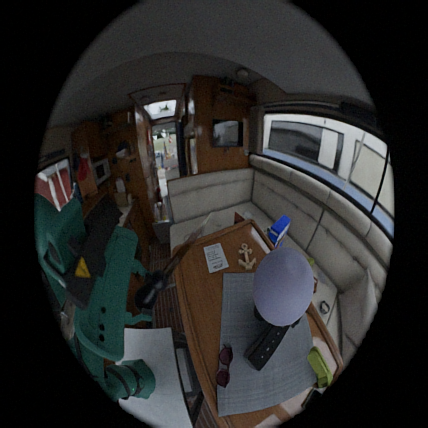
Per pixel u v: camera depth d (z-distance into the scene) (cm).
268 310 16.8
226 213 131.5
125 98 67.0
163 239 181.7
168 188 103.2
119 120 90.4
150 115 163.8
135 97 77.0
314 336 16.0
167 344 30.9
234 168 138.0
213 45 25.6
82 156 48.4
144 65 38.2
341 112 21.0
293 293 14.5
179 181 105.9
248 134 127.1
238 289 40.3
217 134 104.9
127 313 8.8
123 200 124.5
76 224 5.6
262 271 22.1
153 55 33.1
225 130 106.3
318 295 43.1
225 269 48.6
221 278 45.1
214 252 56.6
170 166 478.9
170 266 16.0
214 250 57.6
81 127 37.1
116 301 8.2
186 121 133.0
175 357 27.3
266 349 16.1
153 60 37.8
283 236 68.1
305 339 17.1
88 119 47.0
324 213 57.0
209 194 125.6
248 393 9.8
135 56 17.6
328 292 40.3
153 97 97.4
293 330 22.0
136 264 15.2
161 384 14.7
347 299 21.2
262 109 89.6
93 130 56.1
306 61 15.9
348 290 24.5
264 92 80.6
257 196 140.8
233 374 15.8
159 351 27.2
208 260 52.7
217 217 125.8
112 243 13.0
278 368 13.6
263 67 37.2
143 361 20.3
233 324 29.5
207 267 49.7
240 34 17.5
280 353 17.5
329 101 27.7
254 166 144.0
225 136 109.3
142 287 13.8
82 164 51.9
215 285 42.5
